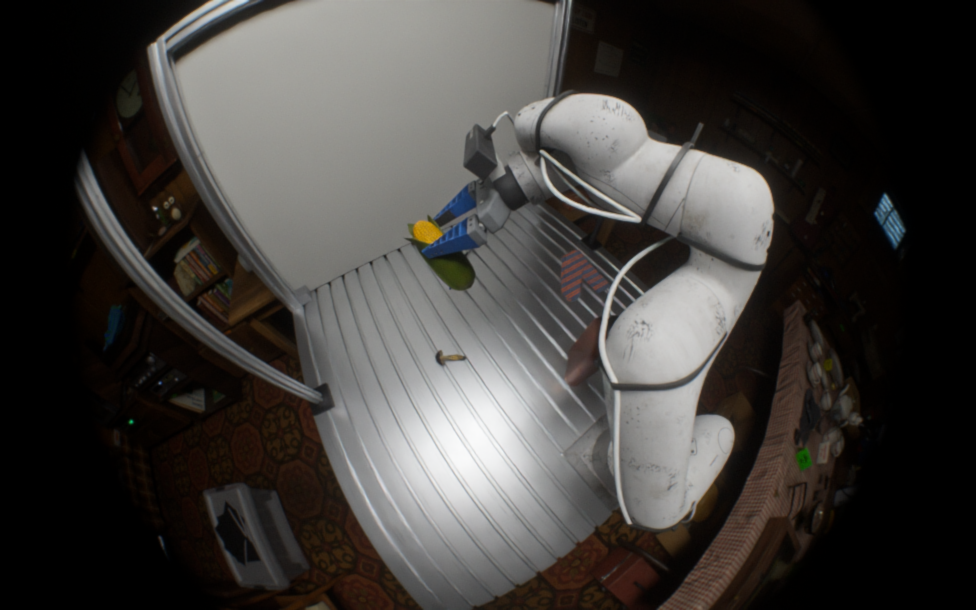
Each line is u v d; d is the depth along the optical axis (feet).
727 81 3.768
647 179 0.528
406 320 1.873
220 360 2.649
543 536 0.926
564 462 1.243
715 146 5.110
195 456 1.760
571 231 2.650
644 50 4.819
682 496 0.348
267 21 0.483
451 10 1.063
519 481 1.174
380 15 0.878
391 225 2.141
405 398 1.488
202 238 1.708
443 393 1.530
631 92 6.044
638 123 0.513
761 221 0.306
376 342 1.735
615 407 0.430
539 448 1.310
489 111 1.888
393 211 2.054
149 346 1.094
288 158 1.187
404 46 1.130
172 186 1.373
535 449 1.306
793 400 1.194
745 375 3.649
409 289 2.065
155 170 0.892
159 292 0.317
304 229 1.599
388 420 1.379
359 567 1.662
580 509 1.051
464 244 1.047
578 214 5.890
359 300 1.967
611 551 1.958
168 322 1.621
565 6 1.237
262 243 1.398
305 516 2.036
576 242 2.522
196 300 2.467
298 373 3.699
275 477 2.326
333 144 1.344
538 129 0.701
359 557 1.796
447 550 0.857
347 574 1.457
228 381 2.865
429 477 1.191
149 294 0.278
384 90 1.295
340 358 1.622
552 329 1.868
